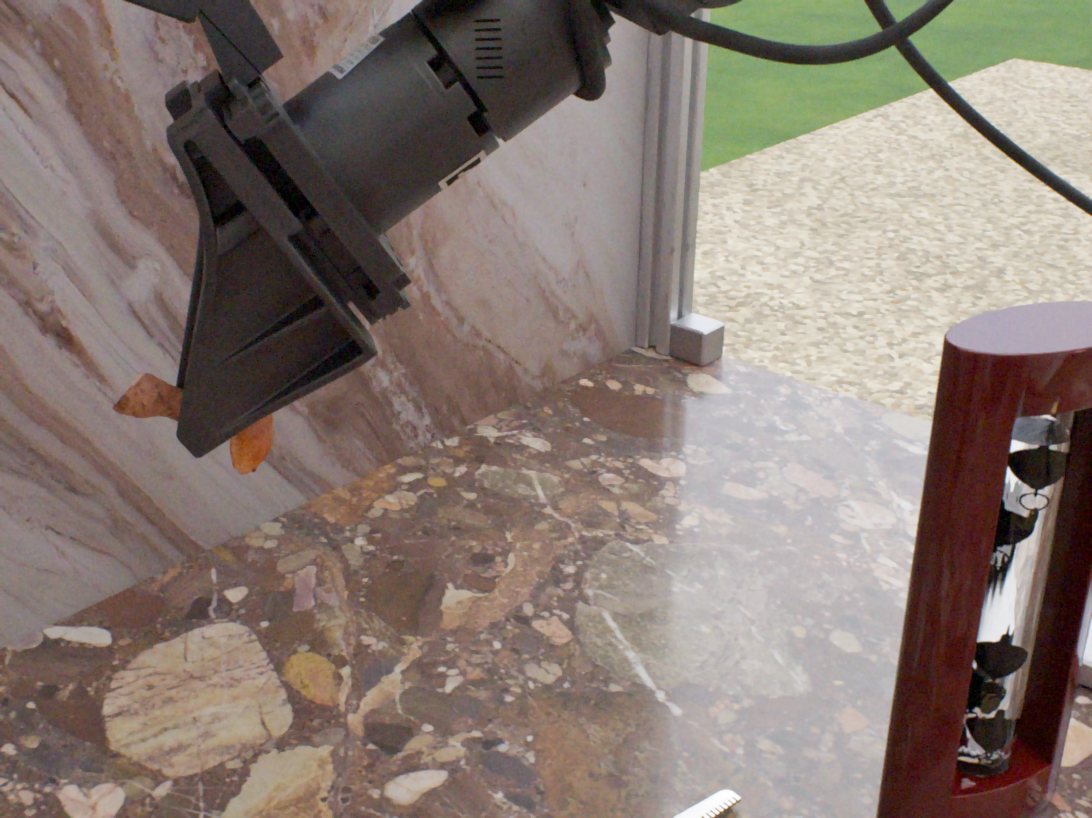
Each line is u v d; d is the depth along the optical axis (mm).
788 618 747
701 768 640
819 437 936
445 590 767
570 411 966
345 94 491
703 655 717
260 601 754
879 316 3110
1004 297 3224
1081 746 657
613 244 1009
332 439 850
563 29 490
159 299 725
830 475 889
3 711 669
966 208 3808
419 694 685
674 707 679
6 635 713
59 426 701
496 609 751
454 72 497
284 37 737
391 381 875
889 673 706
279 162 474
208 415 517
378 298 500
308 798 618
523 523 831
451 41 487
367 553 799
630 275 1036
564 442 924
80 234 679
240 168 466
